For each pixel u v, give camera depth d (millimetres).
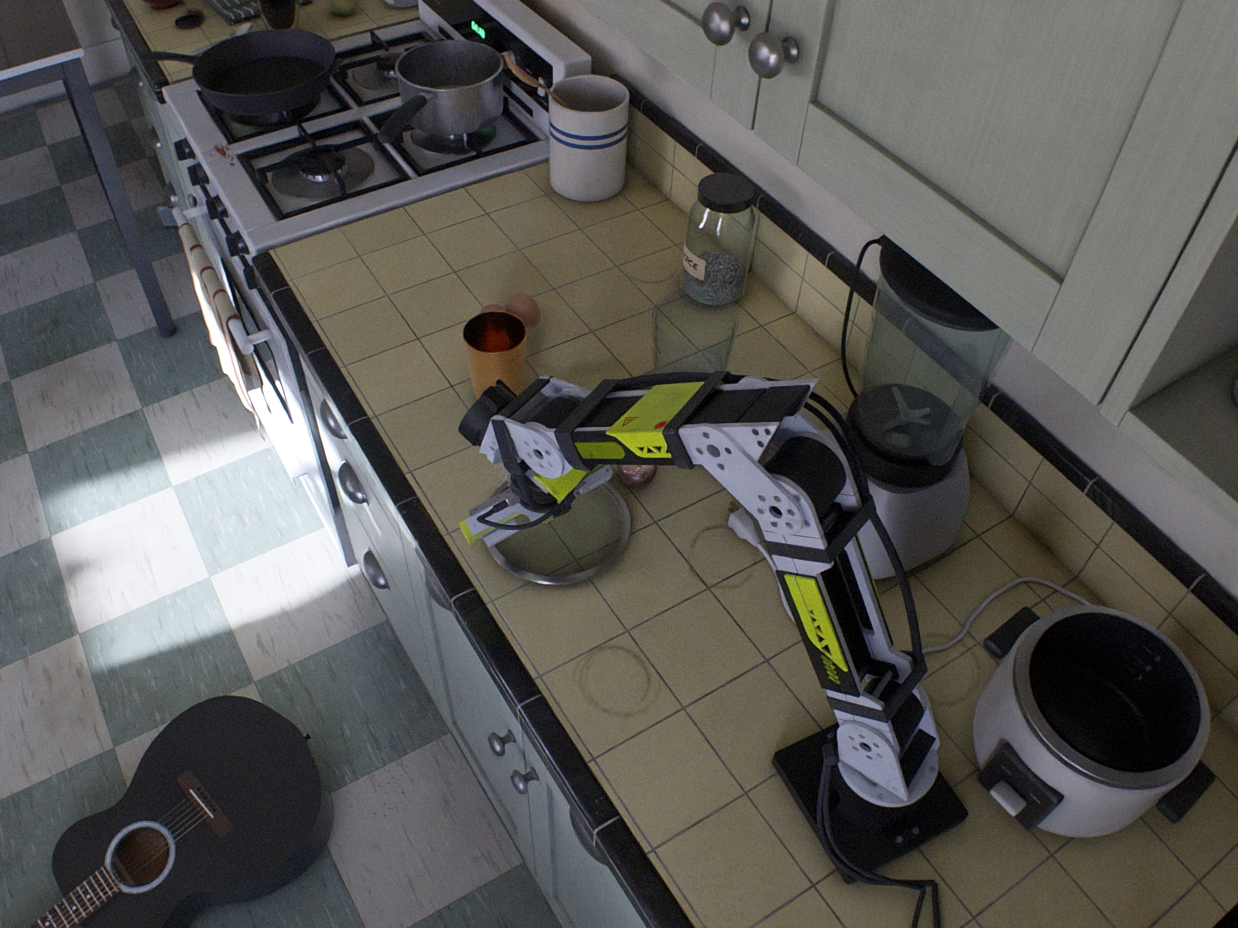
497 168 1631
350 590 2153
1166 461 584
